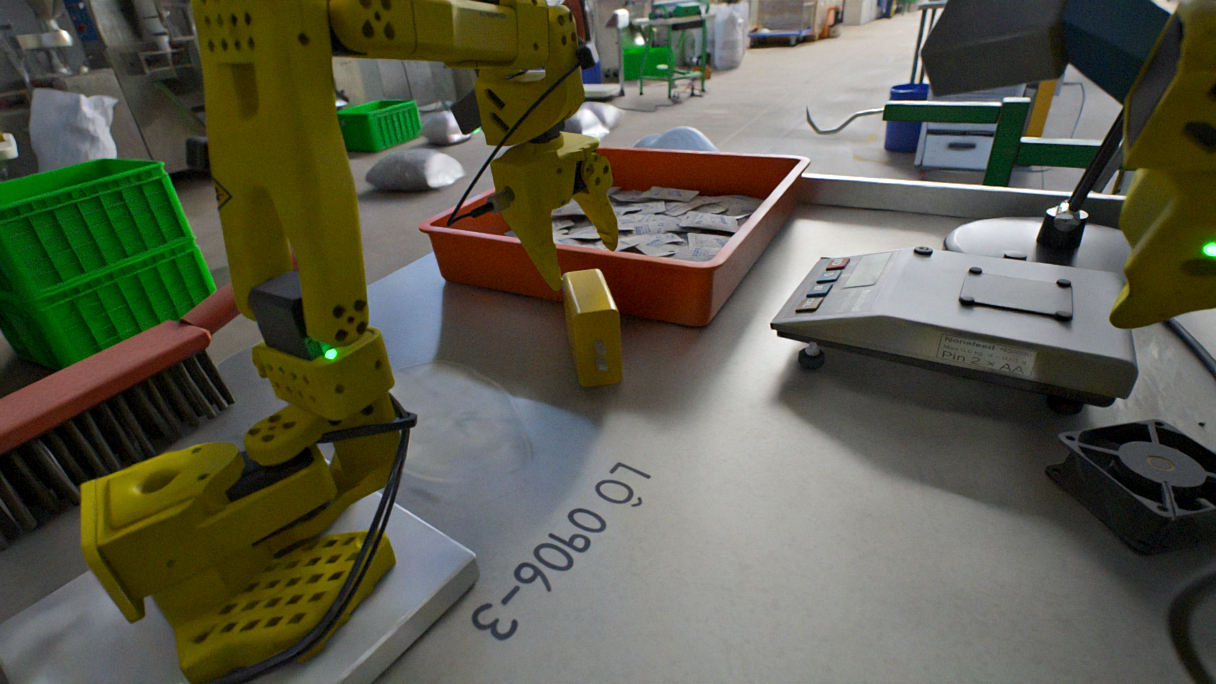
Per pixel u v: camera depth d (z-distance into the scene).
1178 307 0.216
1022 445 0.350
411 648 0.270
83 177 2.434
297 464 0.262
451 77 6.358
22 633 0.271
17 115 3.783
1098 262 0.496
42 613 0.279
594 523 0.325
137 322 2.328
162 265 2.384
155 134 4.383
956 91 0.232
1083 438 0.318
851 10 11.314
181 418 0.431
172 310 2.438
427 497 0.351
